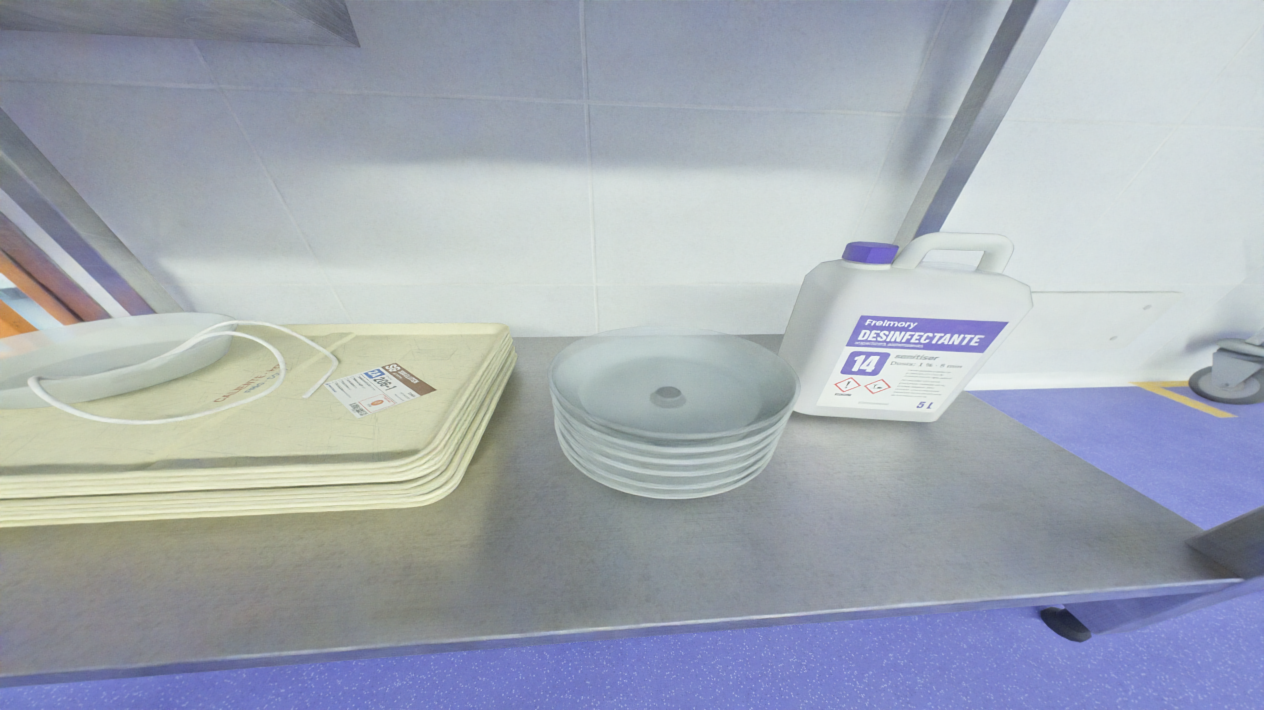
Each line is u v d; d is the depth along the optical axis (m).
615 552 0.293
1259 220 0.686
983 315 0.351
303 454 0.300
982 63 0.467
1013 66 0.444
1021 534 0.317
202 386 0.392
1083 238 0.683
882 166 0.574
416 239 0.594
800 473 0.378
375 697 0.347
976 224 0.649
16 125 0.438
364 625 0.242
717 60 0.475
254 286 0.625
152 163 0.501
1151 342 0.879
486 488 0.351
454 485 0.332
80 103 0.456
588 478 0.365
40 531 0.300
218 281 0.614
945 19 0.465
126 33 0.355
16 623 0.239
